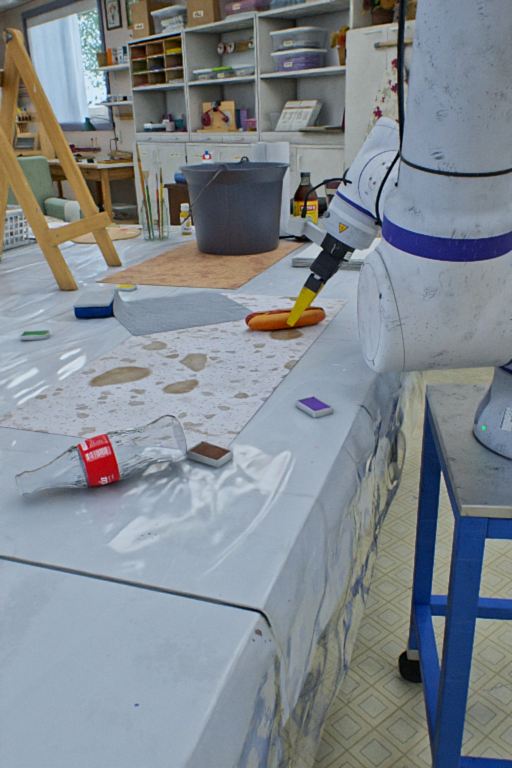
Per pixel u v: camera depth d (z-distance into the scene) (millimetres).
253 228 1818
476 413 966
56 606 533
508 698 1324
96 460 680
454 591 839
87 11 6764
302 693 1351
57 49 7212
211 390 942
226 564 576
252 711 493
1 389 974
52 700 446
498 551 1765
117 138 6603
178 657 478
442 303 778
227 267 1704
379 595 1618
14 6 7628
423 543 1234
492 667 1399
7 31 1592
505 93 661
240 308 1333
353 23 3682
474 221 727
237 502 669
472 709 1303
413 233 750
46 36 7341
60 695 450
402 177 761
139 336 1187
